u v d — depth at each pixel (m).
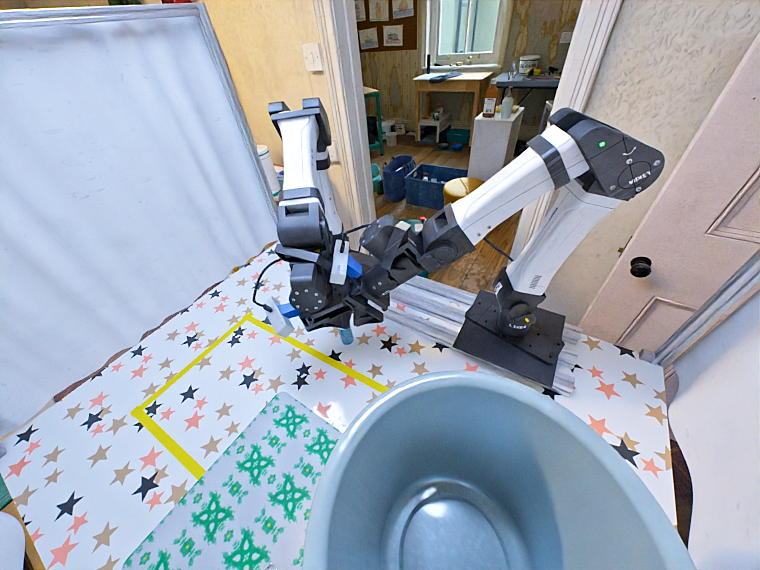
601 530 0.267
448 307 0.713
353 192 1.491
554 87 3.020
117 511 0.487
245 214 0.926
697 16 0.643
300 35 1.142
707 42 0.657
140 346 0.748
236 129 0.817
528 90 3.595
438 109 4.121
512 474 0.380
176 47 0.653
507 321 0.590
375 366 0.645
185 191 0.759
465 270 2.111
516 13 3.232
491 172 2.284
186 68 0.681
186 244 0.801
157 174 0.688
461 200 0.450
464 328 0.655
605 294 0.994
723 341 0.486
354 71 1.181
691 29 0.658
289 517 0.457
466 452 0.413
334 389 0.614
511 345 0.612
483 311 0.674
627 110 0.793
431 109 4.329
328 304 0.564
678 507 1.060
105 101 0.579
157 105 0.652
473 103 3.994
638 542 0.229
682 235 0.780
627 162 0.342
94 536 0.465
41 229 0.562
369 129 4.538
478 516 0.434
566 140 0.347
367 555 0.341
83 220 0.609
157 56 0.627
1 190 0.507
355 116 1.288
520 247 1.193
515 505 0.404
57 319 0.622
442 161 3.649
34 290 0.580
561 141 0.351
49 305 0.606
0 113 0.481
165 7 0.589
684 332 0.521
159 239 0.735
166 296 0.792
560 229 0.434
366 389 0.607
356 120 1.302
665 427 0.506
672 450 1.190
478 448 0.395
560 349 0.584
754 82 0.571
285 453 0.526
